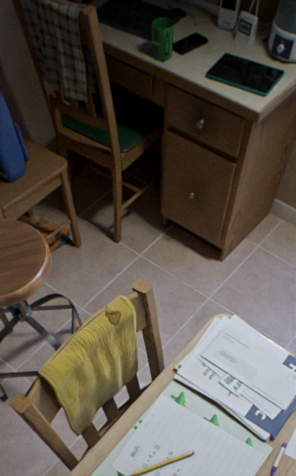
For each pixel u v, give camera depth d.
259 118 1.342
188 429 0.872
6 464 1.614
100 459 0.848
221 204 1.723
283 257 2.061
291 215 2.120
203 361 0.929
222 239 1.901
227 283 1.992
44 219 2.140
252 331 0.966
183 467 0.837
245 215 1.905
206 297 1.956
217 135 1.493
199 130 1.526
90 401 0.855
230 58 1.437
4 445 1.647
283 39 1.381
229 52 1.474
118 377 0.882
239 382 0.906
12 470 1.604
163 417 0.884
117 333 0.778
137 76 1.527
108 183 2.293
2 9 1.525
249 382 0.903
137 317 0.820
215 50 1.480
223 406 0.887
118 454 0.850
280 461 0.845
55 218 2.179
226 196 1.674
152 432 0.869
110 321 0.745
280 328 1.881
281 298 1.953
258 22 1.562
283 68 1.431
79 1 1.632
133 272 2.022
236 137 1.449
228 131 1.452
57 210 2.204
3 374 1.561
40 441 1.654
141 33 1.498
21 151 1.565
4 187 1.613
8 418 1.696
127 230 2.141
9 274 1.173
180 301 1.947
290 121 1.650
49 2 1.245
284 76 1.410
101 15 1.548
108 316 0.746
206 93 1.390
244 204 1.805
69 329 1.881
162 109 1.808
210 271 2.024
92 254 2.072
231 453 0.850
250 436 0.866
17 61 1.687
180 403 0.899
